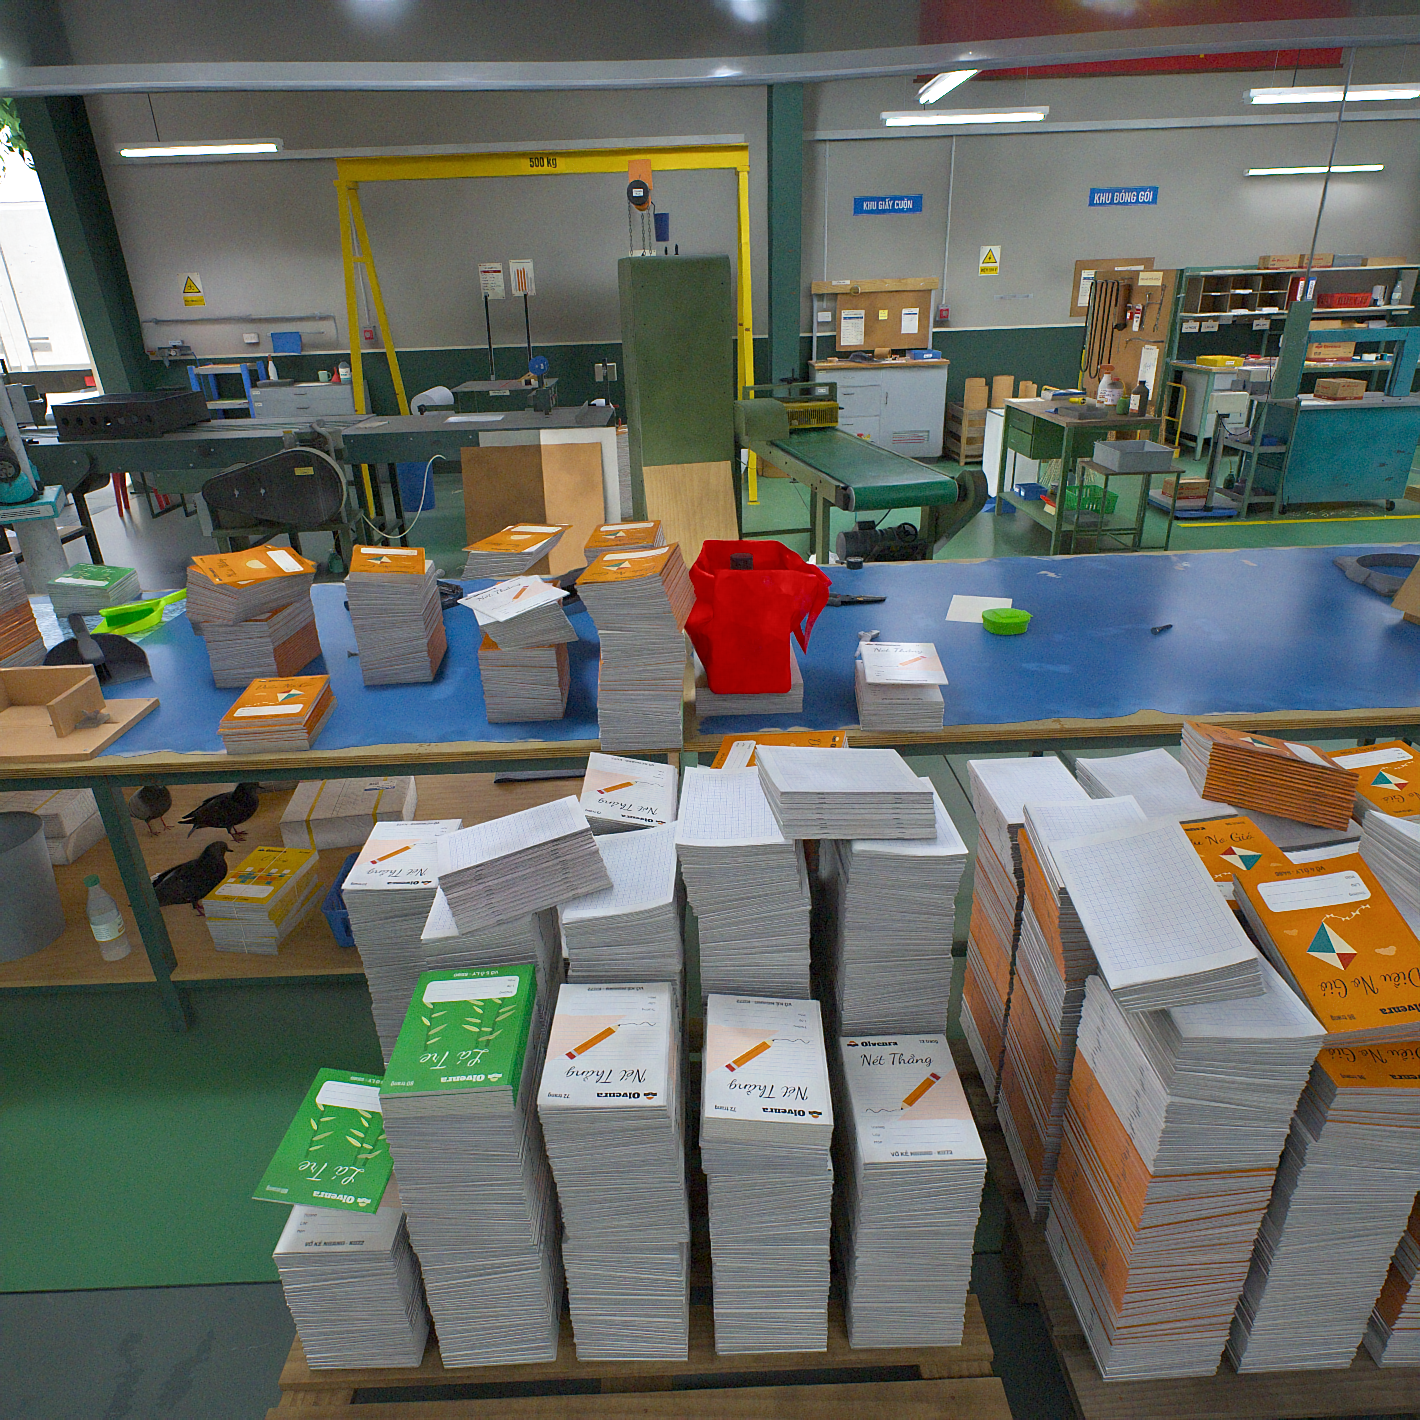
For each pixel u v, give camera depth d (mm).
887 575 3114
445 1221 1340
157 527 7633
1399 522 6484
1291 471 6630
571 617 2830
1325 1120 1217
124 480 8259
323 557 6592
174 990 2321
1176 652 2416
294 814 2780
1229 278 8587
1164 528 6547
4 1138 2092
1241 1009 1215
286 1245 1384
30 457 5483
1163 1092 1216
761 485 8359
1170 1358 1410
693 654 2517
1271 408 6776
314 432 5102
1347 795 1639
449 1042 1315
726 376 5453
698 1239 1663
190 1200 1933
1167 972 1166
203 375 8996
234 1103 2161
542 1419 1408
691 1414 1407
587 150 7412
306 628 2533
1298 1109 1273
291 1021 2399
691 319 5295
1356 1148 1238
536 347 8954
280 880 2383
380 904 1741
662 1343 1461
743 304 7537
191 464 5512
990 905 1858
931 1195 1349
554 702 2153
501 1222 1344
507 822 1599
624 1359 1478
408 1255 1449
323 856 2763
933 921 1472
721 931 1475
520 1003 1377
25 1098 2196
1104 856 1315
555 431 5466
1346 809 1638
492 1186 1317
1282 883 1335
